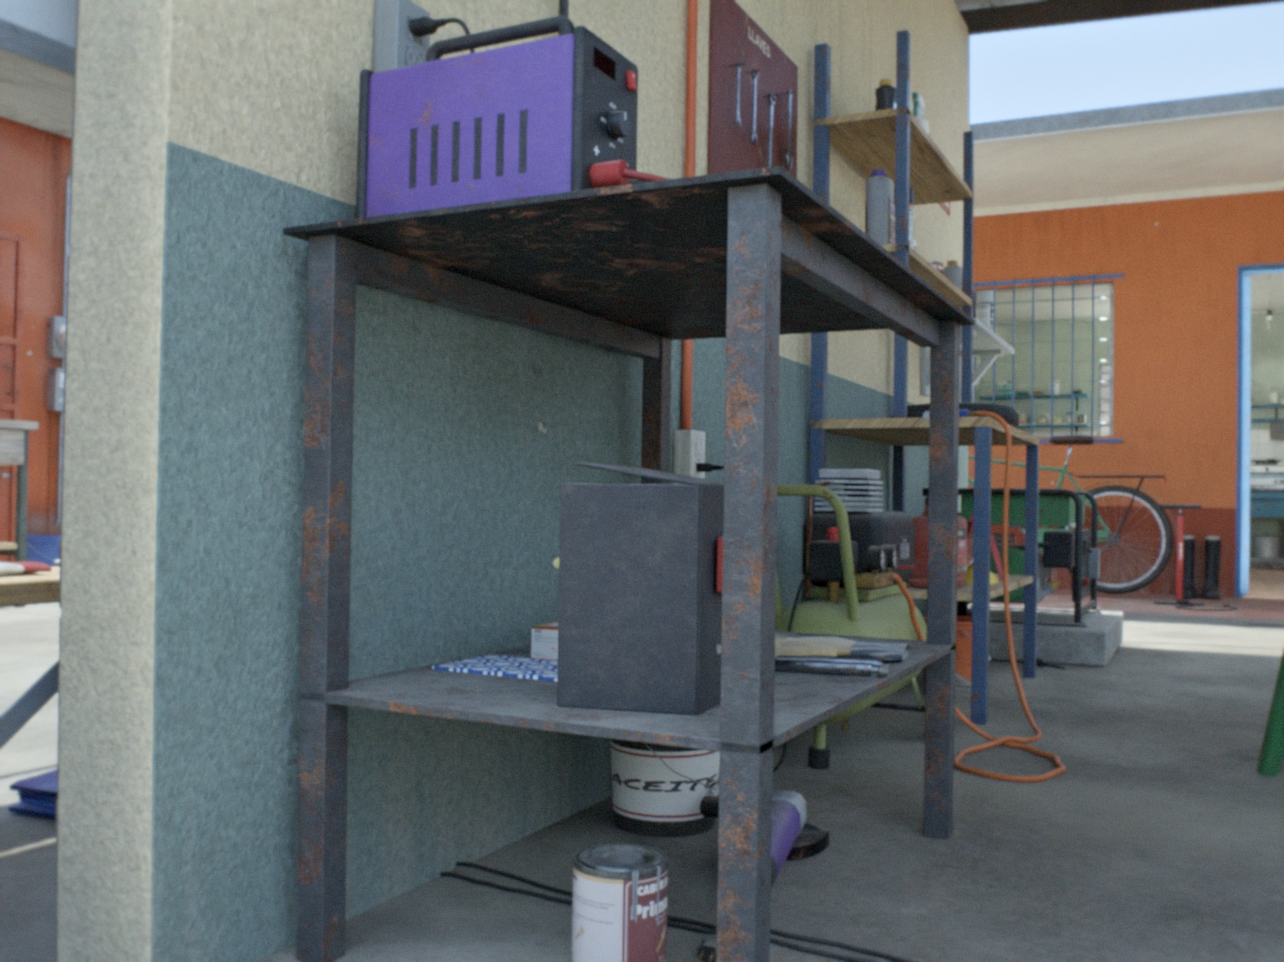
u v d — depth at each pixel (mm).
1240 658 4088
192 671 1212
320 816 1287
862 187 3506
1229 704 3114
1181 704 3108
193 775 1213
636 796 1827
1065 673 3673
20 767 2178
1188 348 7118
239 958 1271
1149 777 2256
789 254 1192
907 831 1867
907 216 2905
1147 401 7220
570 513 1228
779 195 1091
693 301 1703
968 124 5011
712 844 1782
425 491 1571
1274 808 2024
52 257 7259
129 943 1181
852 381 3421
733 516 1070
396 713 1518
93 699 1211
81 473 1226
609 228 1254
